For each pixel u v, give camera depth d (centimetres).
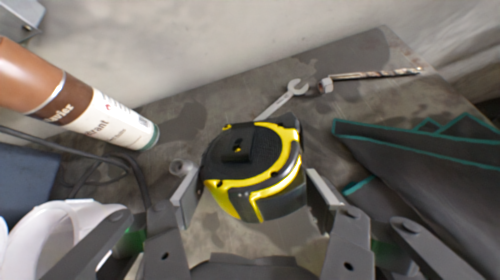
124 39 23.7
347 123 23.8
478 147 18.8
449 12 31.5
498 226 15.5
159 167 28.4
